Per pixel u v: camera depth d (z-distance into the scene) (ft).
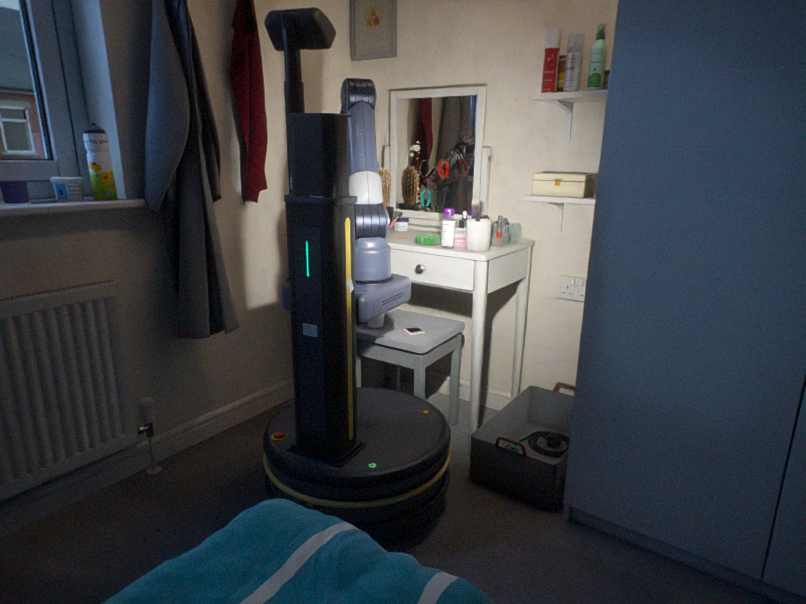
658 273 4.453
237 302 7.046
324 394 4.786
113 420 5.703
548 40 5.811
